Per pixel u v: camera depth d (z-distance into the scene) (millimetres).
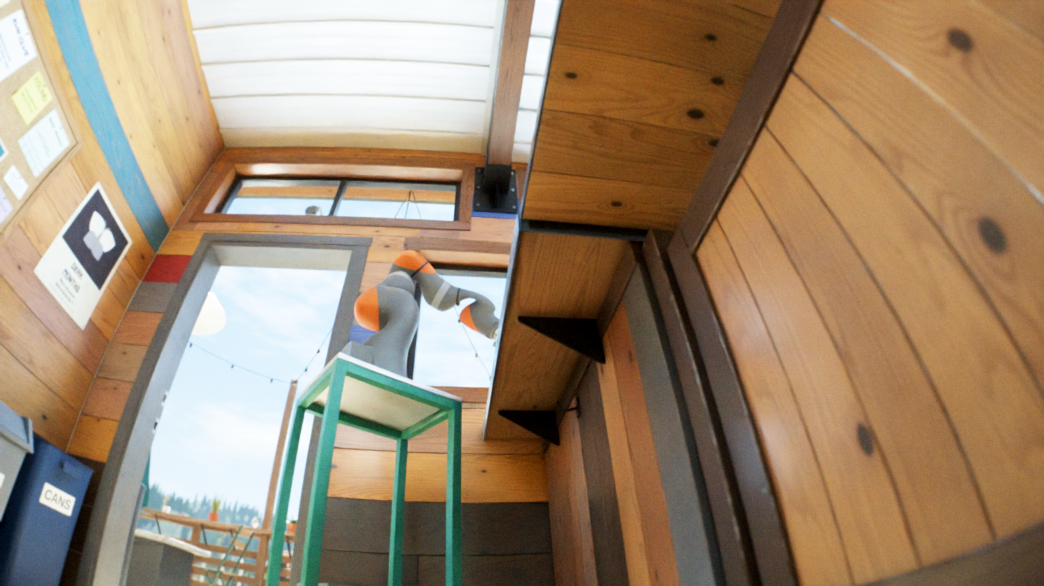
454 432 1324
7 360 1097
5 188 1036
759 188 600
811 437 471
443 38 2585
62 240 1428
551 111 787
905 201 352
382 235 2618
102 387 1663
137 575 2497
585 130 823
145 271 2133
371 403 1387
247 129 2869
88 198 1583
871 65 377
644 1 630
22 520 898
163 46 1958
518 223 990
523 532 1702
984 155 259
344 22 2395
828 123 454
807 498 461
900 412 348
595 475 1199
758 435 575
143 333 1902
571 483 1440
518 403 1669
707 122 815
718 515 613
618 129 824
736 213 661
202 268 2258
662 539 766
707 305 727
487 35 2597
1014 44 209
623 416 1027
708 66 721
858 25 385
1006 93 228
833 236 456
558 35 673
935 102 304
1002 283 249
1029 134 213
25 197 1157
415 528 1639
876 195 389
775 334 559
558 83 744
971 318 279
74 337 1537
